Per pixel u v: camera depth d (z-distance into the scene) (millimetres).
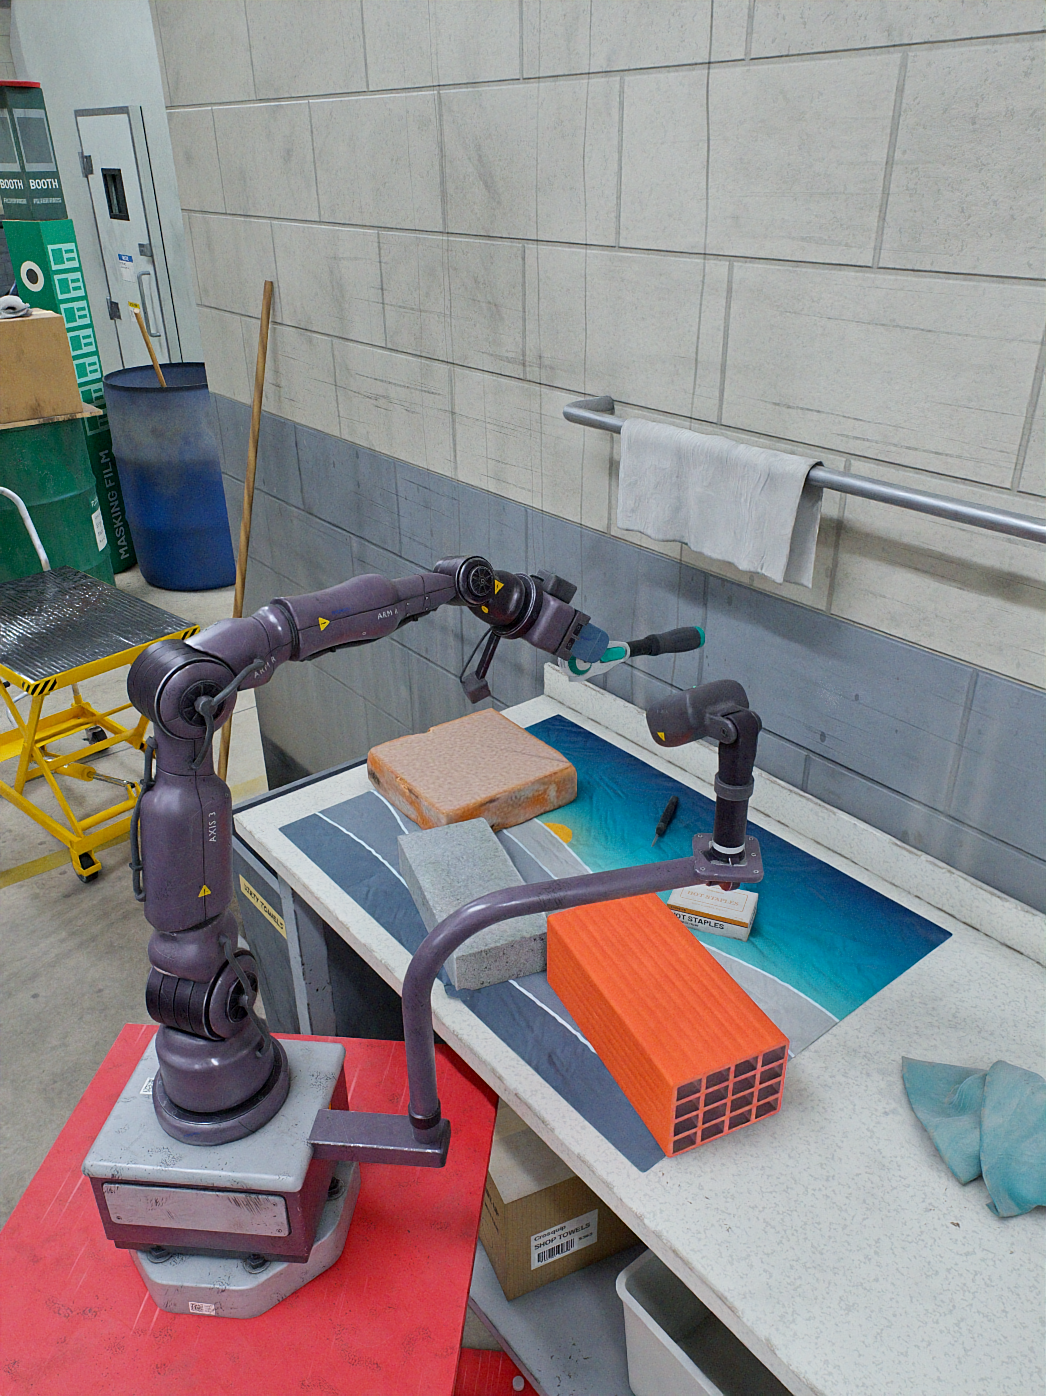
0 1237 1107
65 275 4388
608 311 1475
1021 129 994
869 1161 990
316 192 1967
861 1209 946
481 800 1425
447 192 1671
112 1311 1035
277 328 2246
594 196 1432
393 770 1502
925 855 1313
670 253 1359
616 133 1370
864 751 1357
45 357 3778
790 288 1236
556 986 1175
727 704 899
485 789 1449
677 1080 950
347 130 1831
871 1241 919
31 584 3063
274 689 2886
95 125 5341
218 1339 1009
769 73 1177
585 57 1373
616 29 1321
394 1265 1071
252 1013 979
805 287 1221
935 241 1087
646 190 1359
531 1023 1147
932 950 1246
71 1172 1174
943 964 1226
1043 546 1095
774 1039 993
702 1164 988
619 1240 1648
